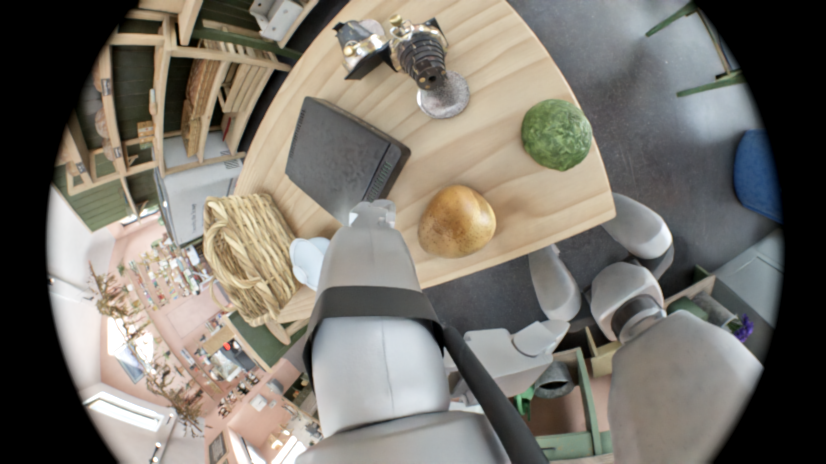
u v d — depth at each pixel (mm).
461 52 149
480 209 176
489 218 178
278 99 242
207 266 3394
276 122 263
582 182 162
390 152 194
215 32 356
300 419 3081
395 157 195
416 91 183
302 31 806
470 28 132
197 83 594
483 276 1146
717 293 396
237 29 579
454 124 187
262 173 326
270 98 1122
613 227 302
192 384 2753
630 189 638
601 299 254
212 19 400
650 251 214
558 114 108
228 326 1050
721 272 394
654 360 112
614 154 617
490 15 118
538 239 206
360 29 127
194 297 3909
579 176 161
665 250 192
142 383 1587
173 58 400
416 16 140
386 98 197
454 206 166
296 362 3849
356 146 200
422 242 202
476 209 172
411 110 195
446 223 174
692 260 540
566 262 922
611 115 549
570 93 130
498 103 162
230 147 1308
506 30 122
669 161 476
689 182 442
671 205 542
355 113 216
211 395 3128
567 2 365
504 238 221
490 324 1280
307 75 210
